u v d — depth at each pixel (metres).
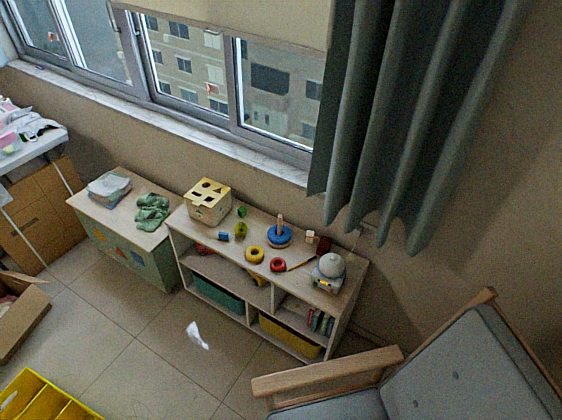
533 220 1.045
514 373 0.819
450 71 0.899
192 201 1.589
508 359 0.837
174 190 2.112
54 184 2.101
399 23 0.753
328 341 1.570
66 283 2.140
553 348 1.291
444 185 0.950
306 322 1.633
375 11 0.786
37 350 1.843
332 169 1.097
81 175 2.763
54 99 2.248
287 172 1.517
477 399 0.903
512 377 0.820
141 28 1.604
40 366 1.785
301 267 1.495
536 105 0.867
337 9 0.900
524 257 1.134
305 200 1.539
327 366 1.215
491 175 1.033
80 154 2.545
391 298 1.625
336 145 1.028
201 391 1.723
